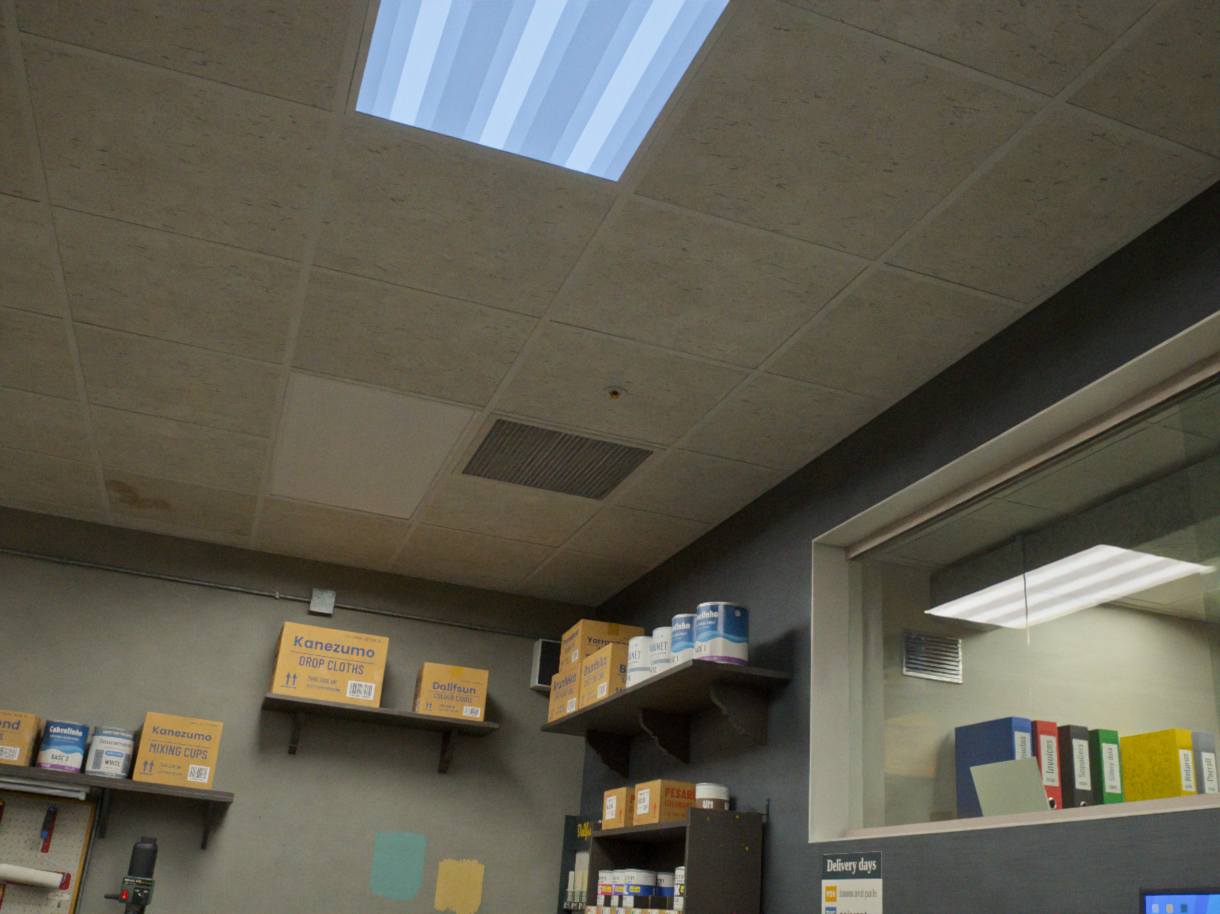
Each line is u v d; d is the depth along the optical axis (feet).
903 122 6.889
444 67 6.745
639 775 14.809
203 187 8.082
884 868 9.149
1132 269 7.742
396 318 9.713
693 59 6.512
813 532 11.528
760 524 12.786
